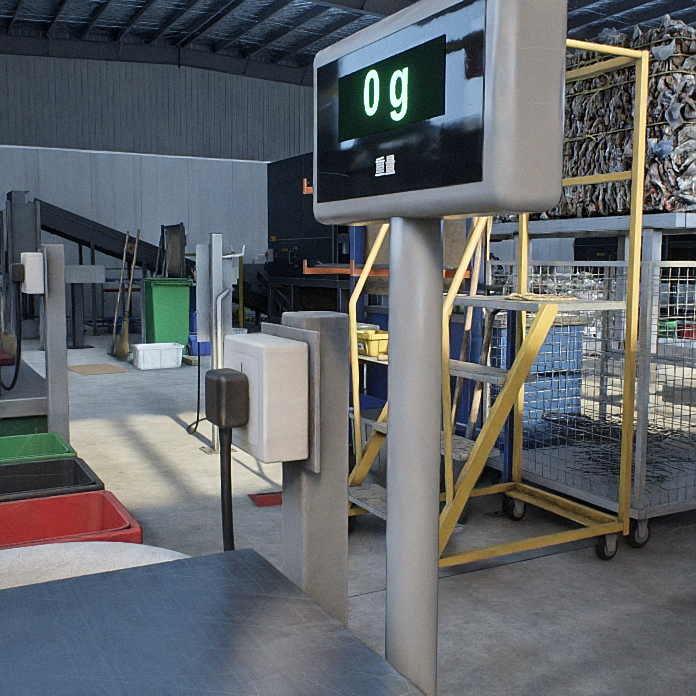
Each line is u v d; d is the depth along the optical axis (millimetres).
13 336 2454
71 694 372
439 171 366
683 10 25012
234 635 431
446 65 357
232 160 17026
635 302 3059
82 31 29116
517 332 3640
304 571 621
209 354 9948
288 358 574
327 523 626
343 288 10560
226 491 603
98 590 488
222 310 4907
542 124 336
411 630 426
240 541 3389
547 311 2866
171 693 373
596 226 6645
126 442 5209
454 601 2802
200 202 16798
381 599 2816
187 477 4379
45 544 1006
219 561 536
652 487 3525
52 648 415
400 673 393
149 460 4746
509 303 3025
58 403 1760
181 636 429
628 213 6839
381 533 3495
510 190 332
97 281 10737
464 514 3625
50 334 1739
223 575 512
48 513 1248
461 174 351
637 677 2295
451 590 2895
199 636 429
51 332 1740
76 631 434
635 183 3015
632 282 3049
